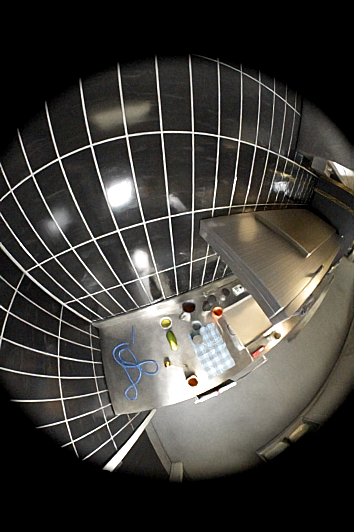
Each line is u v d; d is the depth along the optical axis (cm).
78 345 53.2
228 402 94.4
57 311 47.7
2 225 16.2
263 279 30.1
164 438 65.9
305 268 31.3
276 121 22.5
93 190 28.8
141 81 9.7
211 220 51.6
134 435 38.5
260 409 78.2
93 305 65.8
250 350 69.3
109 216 37.1
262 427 59.1
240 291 99.5
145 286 71.6
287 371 102.7
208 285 97.0
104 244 43.5
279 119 21.4
